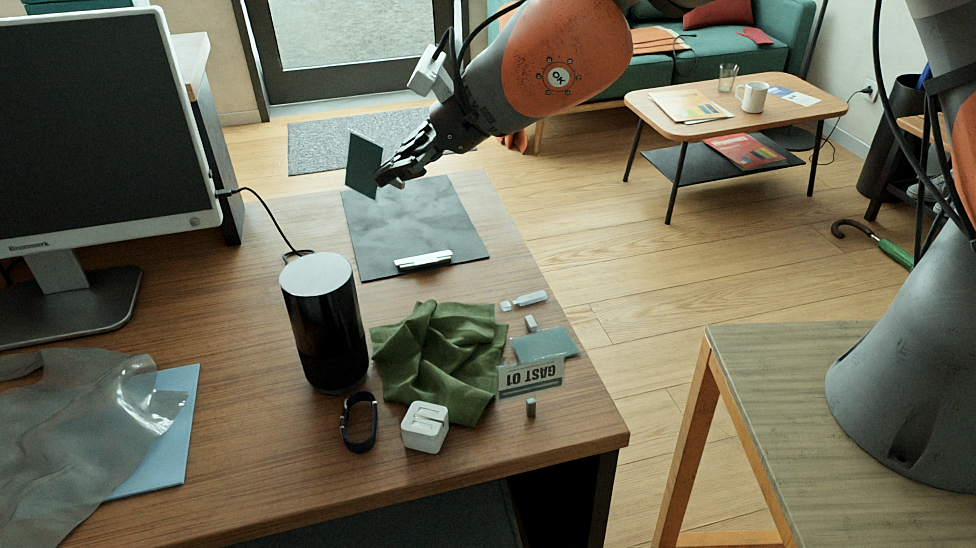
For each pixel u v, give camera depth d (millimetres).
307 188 2823
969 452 724
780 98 2529
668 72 2931
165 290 1064
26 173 899
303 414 845
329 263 807
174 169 949
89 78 862
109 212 955
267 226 1217
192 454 797
